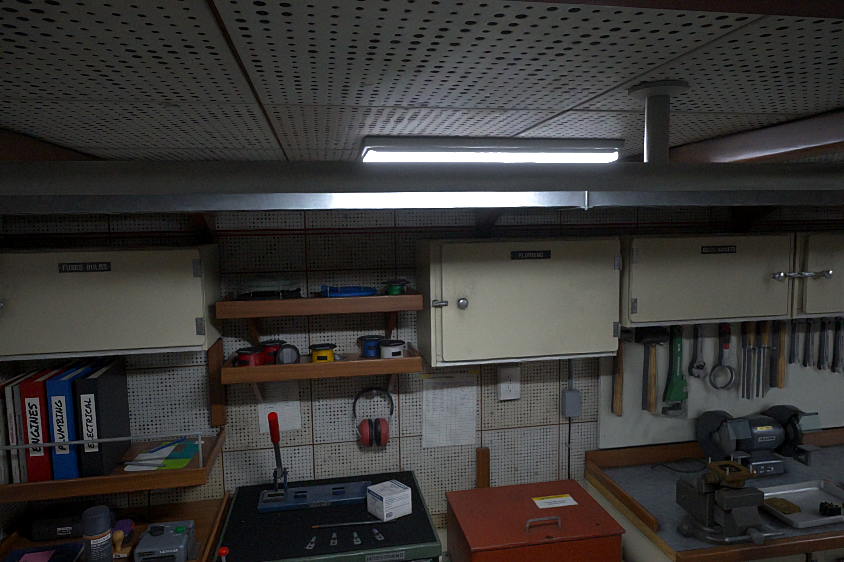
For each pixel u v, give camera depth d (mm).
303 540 1574
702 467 2132
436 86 461
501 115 592
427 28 325
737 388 2192
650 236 1828
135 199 908
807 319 2218
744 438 2039
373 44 352
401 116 588
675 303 1847
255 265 1865
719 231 2154
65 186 396
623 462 2150
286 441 1938
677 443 2189
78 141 716
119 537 1564
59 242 1755
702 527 1657
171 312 1564
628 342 2091
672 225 2118
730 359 2174
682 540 1647
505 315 1737
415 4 290
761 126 687
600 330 1798
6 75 408
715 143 761
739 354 2179
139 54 365
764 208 1992
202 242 1775
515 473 2100
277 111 552
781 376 2176
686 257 1838
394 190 441
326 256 1903
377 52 368
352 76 426
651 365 2071
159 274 1549
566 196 1037
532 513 1730
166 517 1791
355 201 970
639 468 2133
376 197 976
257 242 1859
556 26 326
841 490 1880
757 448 2051
